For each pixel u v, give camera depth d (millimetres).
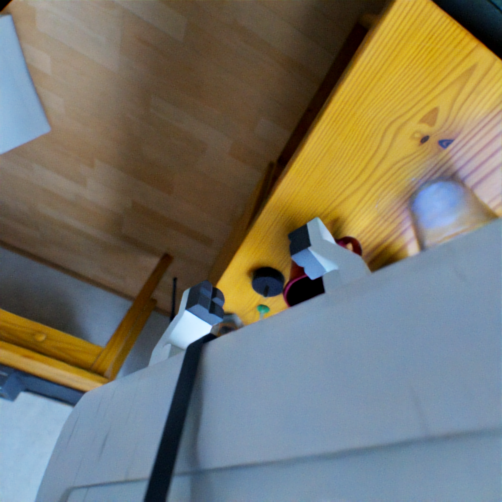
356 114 258
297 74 851
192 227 1365
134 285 1801
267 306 489
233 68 869
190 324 134
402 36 214
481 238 57
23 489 1144
